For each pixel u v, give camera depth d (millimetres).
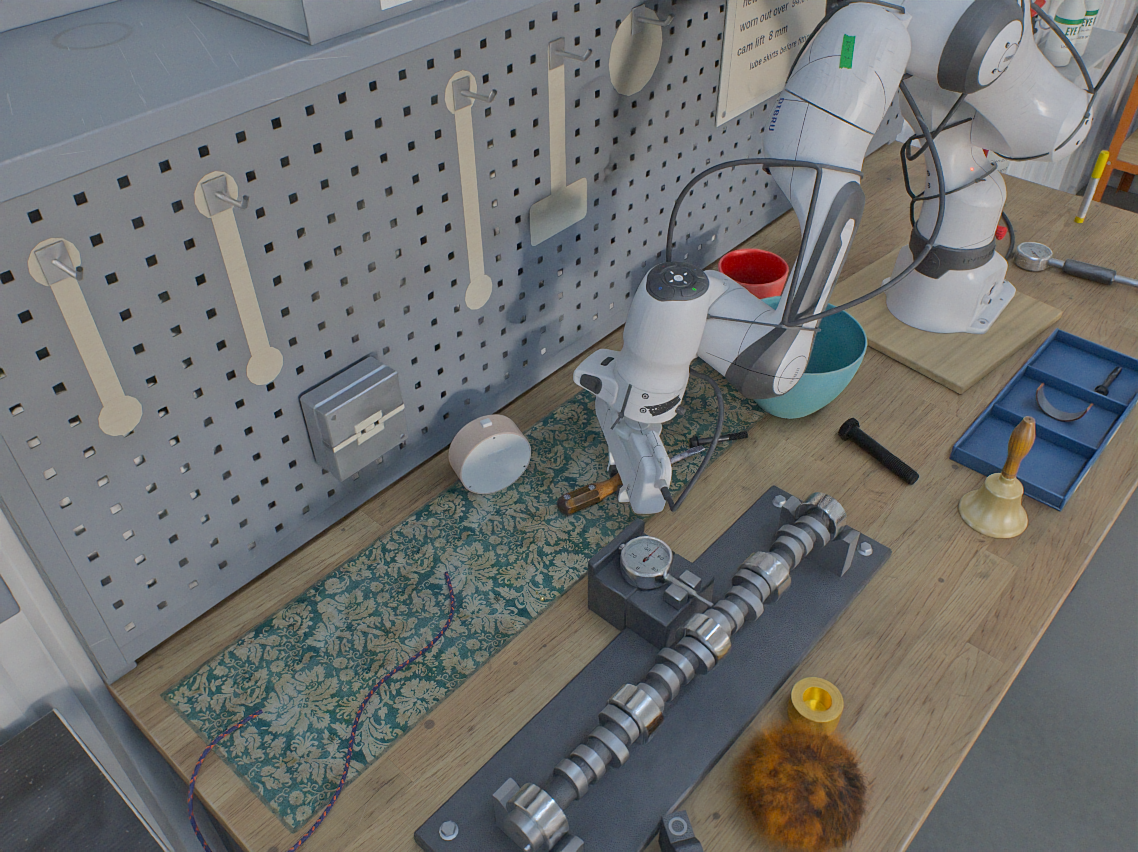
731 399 1381
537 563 1153
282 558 1140
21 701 1006
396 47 678
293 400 1040
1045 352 1448
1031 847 1783
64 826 916
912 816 910
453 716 999
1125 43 1151
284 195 914
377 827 910
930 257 1416
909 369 1428
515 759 944
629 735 884
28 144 533
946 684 1019
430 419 1236
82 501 895
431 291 1129
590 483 1255
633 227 1395
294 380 1028
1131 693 2026
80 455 872
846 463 1277
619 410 1122
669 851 851
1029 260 1613
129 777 1180
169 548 1001
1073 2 2319
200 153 886
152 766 1177
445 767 956
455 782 943
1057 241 1698
